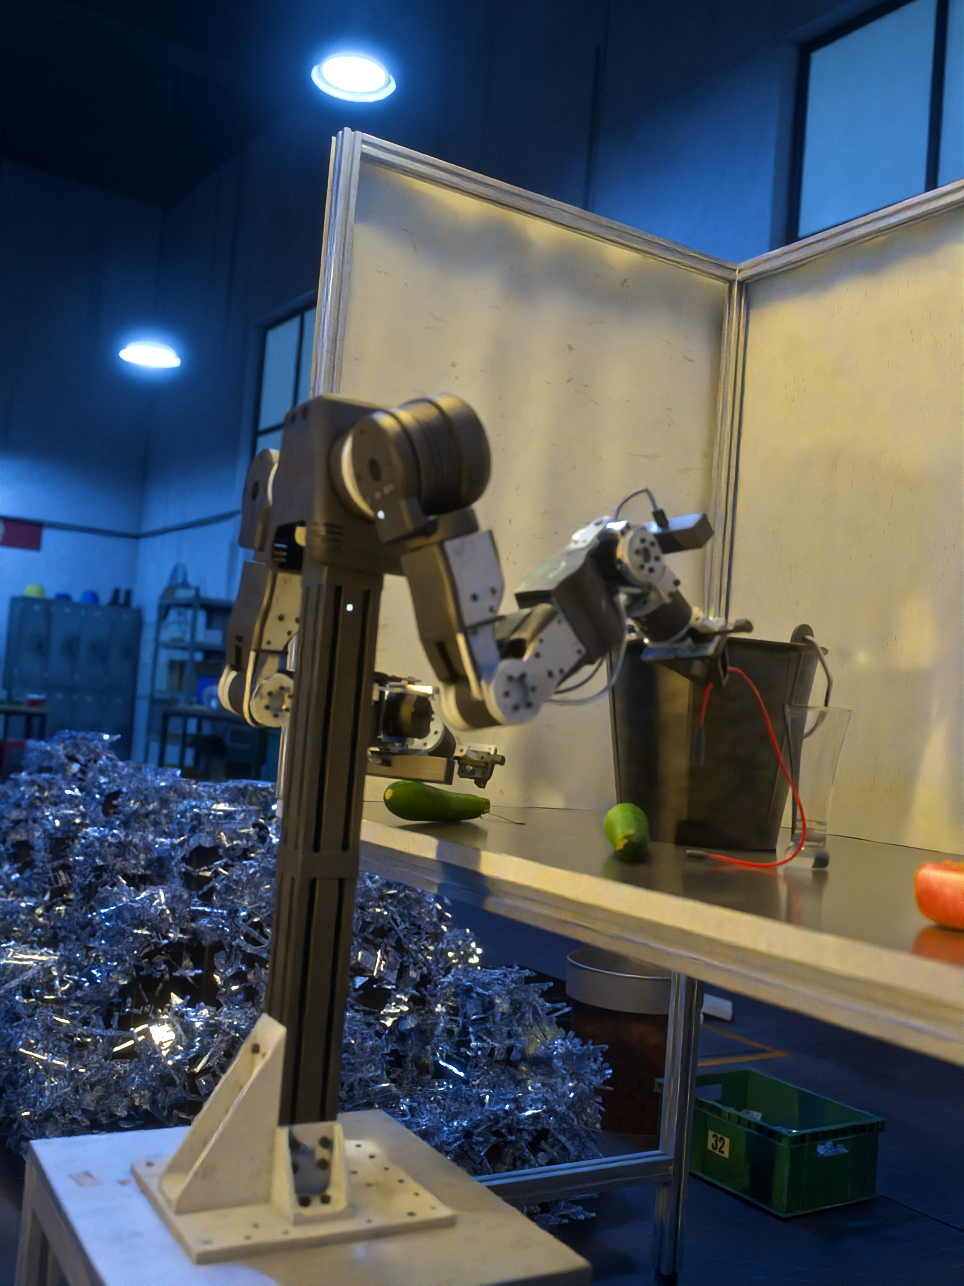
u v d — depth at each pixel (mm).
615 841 1355
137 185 13082
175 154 12257
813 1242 2399
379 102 9650
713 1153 2672
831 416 2104
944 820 1830
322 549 1149
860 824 1976
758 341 2268
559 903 1238
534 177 7757
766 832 1618
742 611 2237
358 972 2516
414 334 1972
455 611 1074
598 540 1227
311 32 9499
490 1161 2271
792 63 6106
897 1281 2253
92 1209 1143
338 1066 1201
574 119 7461
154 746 12418
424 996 2779
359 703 1222
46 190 12918
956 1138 3127
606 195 7125
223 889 2634
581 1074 2551
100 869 2898
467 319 2023
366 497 1117
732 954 1030
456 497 1099
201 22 9014
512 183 7960
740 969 1033
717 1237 2386
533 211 2042
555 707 2117
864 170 5756
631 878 1190
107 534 13267
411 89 9231
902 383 1978
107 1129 2393
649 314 2217
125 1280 1011
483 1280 1063
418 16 9252
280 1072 1172
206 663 10620
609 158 7135
